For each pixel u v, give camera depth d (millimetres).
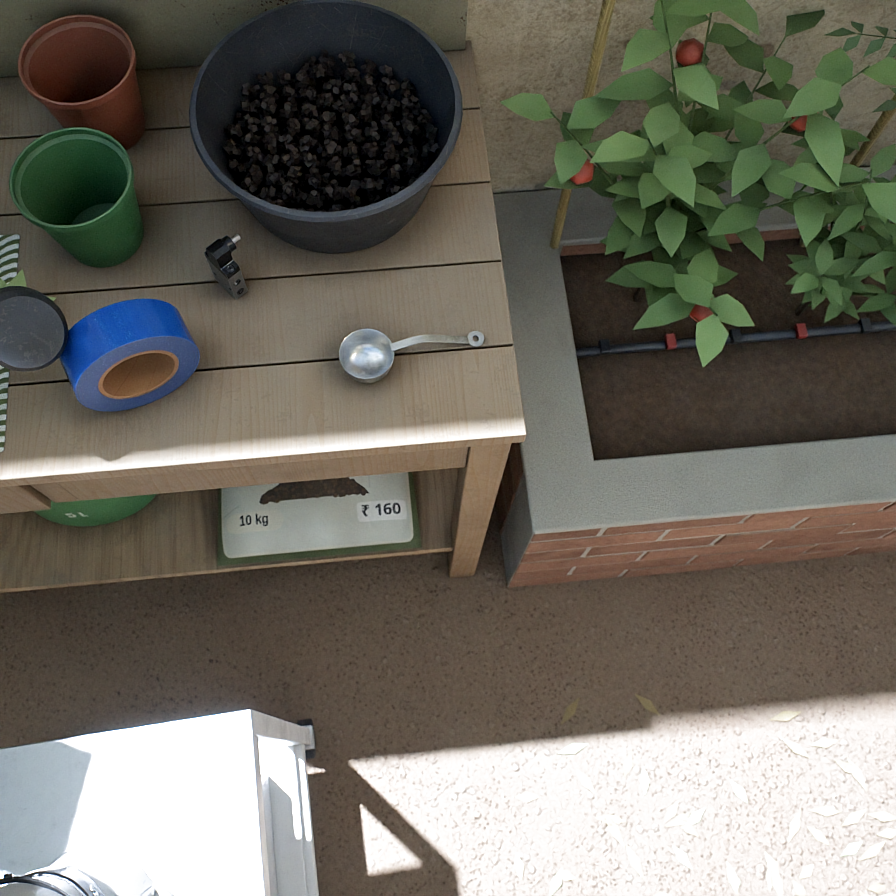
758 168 1109
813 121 1054
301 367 996
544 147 1410
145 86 1123
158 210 1061
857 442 1365
